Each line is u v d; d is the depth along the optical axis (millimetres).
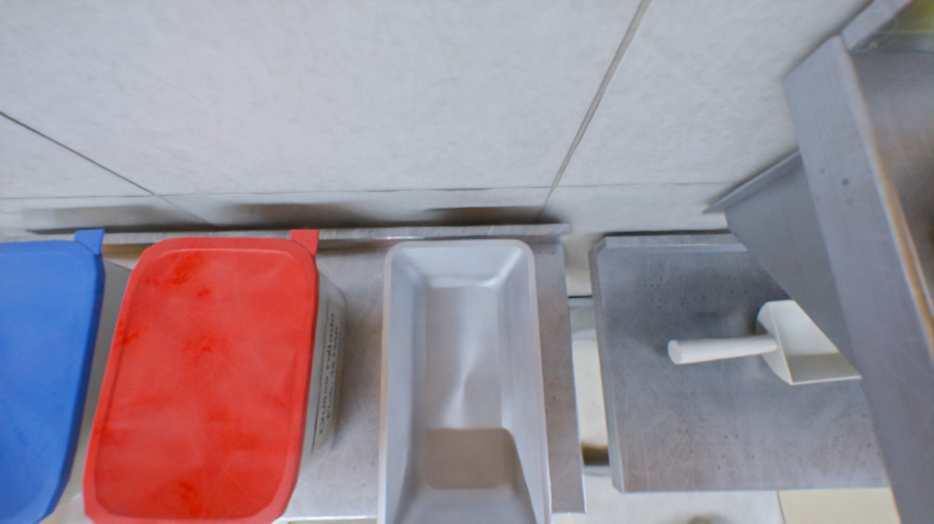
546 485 276
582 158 283
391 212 379
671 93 215
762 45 183
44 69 187
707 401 428
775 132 255
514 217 400
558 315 403
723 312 453
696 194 353
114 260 419
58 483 262
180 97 209
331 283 372
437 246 321
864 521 851
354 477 365
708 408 426
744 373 436
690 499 866
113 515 257
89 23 163
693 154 281
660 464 412
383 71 194
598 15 165
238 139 249
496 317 374
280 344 286
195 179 301
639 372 436
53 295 296
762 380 434
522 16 164
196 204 349
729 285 461
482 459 343
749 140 264
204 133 242
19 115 221
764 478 409
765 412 425
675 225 436
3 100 208
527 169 298
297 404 274
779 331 444
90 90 202
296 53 181
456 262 349
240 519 256
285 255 303
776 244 297
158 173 291
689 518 856
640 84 207
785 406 427
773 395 430
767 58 191
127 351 285
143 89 202
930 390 134
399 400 314
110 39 171
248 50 179
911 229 142
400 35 172
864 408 426
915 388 138
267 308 293
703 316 452
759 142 267
